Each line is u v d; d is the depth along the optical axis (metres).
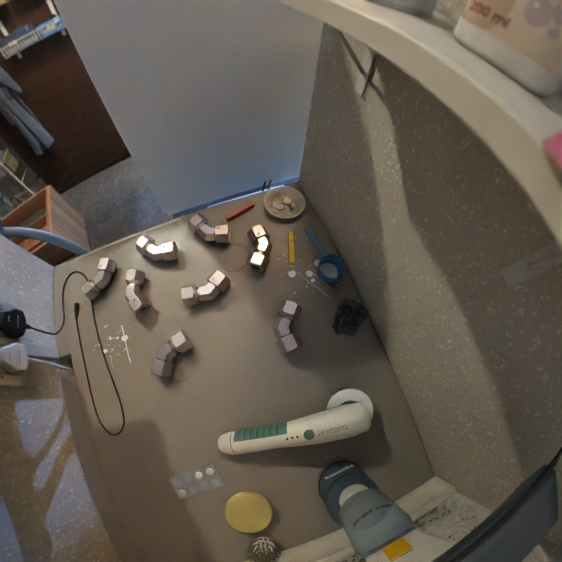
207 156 0.629
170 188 0.681
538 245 0.132
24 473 0.214
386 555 0.131
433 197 0.228
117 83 0.355
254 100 0.516
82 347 0.422
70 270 0.483
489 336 0.203
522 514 0.085
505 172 0.141
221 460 0.361
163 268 0.489
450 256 0.232
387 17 0.079
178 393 0.402
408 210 0.274
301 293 0.476
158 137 0.512
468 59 0.065
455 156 0.182
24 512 0.176
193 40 0.339
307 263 0.499
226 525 0.313
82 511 0.271
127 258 0.496
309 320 0.457
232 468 0.356
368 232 0.380
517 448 0.170
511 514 0.086
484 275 0.194
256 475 0.353
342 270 0.465
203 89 0.445
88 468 0.334
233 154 0.657
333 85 0.302
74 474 0.307
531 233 0.136
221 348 0.435
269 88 0.497
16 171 1.365
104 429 0.364
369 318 0.460
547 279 0.131
